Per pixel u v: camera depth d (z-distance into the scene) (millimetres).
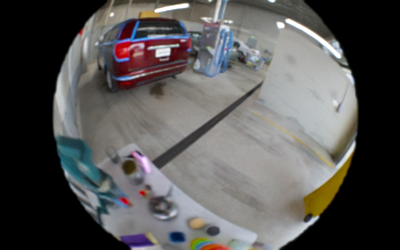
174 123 1995
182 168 1414
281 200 1140
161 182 561
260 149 1873
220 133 2013
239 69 5594
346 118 1389
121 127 1666
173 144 1671
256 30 9129
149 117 1983
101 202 272
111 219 264
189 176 1347
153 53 1926
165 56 2148
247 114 2603
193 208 482
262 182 1390
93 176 163
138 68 1926
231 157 1673
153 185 534
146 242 223
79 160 133
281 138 2181
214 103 2687
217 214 1008
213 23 2937
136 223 324
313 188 1209
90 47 3991
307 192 1171
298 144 2117
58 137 110
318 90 1938
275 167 1608
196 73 3958
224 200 1159
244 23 9396
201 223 411
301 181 1376
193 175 1367
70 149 135
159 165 1373
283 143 2072
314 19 2840
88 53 4124
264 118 2621
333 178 645
